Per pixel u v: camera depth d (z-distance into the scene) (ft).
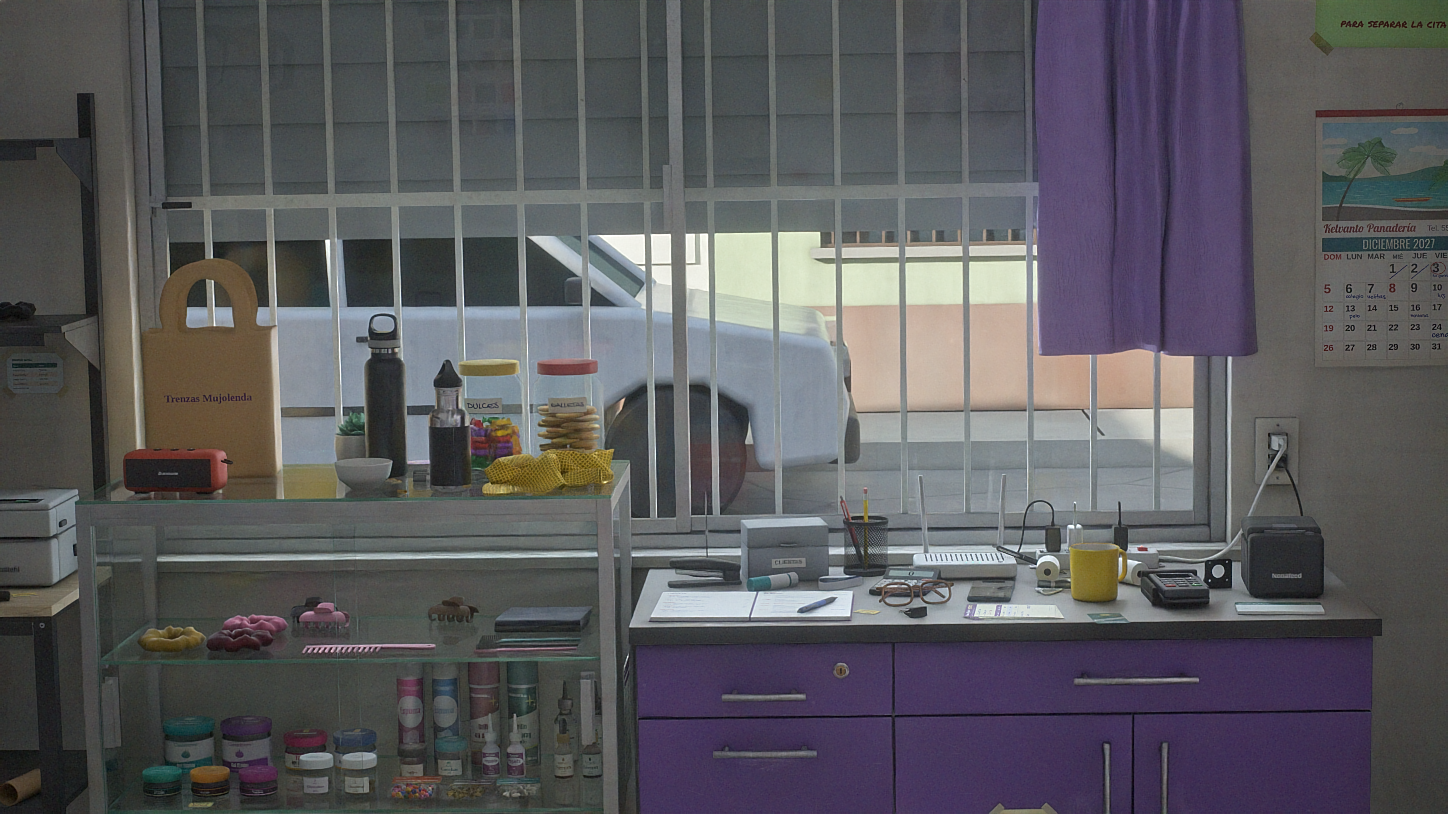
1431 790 16.345
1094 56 15.744
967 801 14.573
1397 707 16.294
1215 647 14.432
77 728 16.586
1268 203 15.977
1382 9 15.820
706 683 14.548
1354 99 15.891
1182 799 14.532
